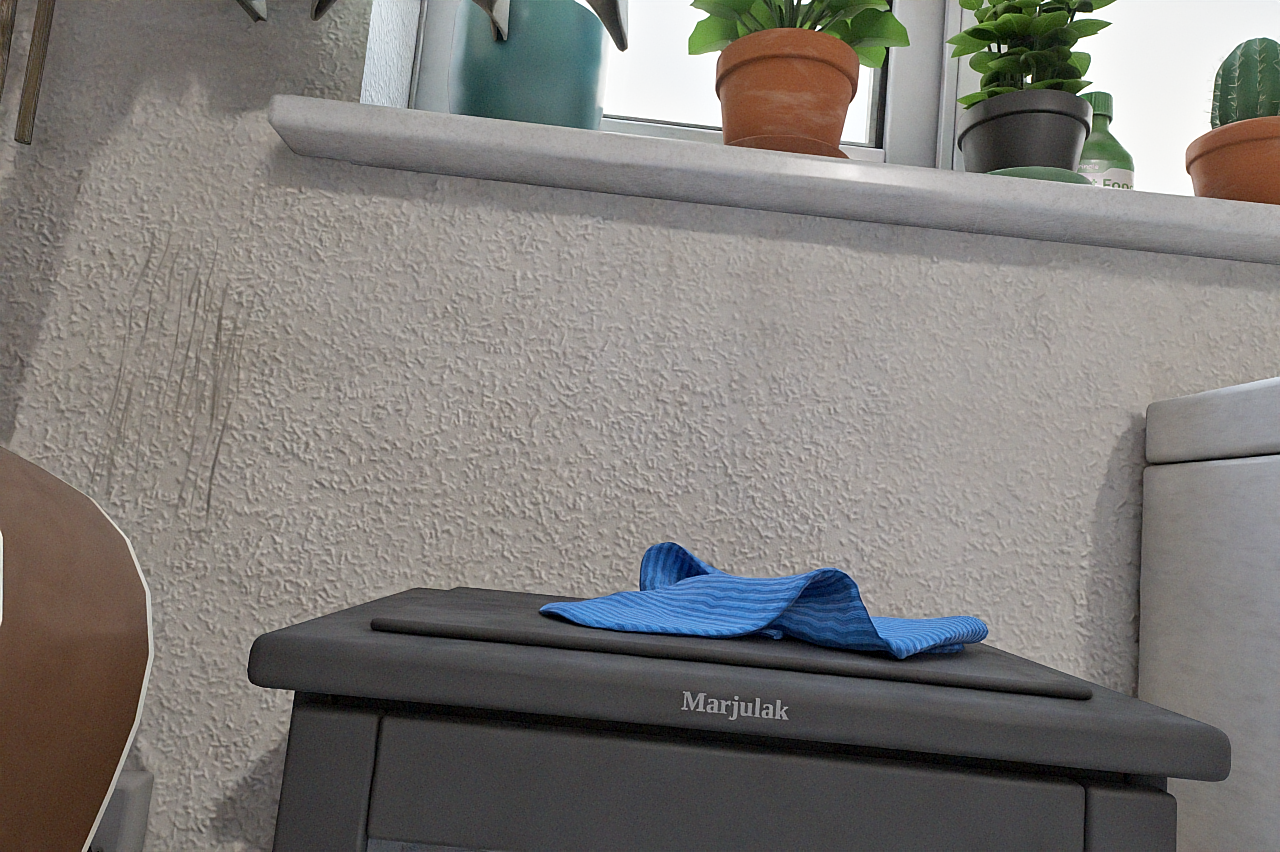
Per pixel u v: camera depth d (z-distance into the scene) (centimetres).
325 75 67.2
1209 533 58.0
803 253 67.7
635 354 66.1
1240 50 70.3
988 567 65.8
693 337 66.5
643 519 64.8
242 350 64.6
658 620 42.8
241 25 67.2
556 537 64.3
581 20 66.7
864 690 34.6
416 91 81.7
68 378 63.7
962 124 72.6
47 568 28.6
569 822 33.9
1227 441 57.2
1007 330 67.9
